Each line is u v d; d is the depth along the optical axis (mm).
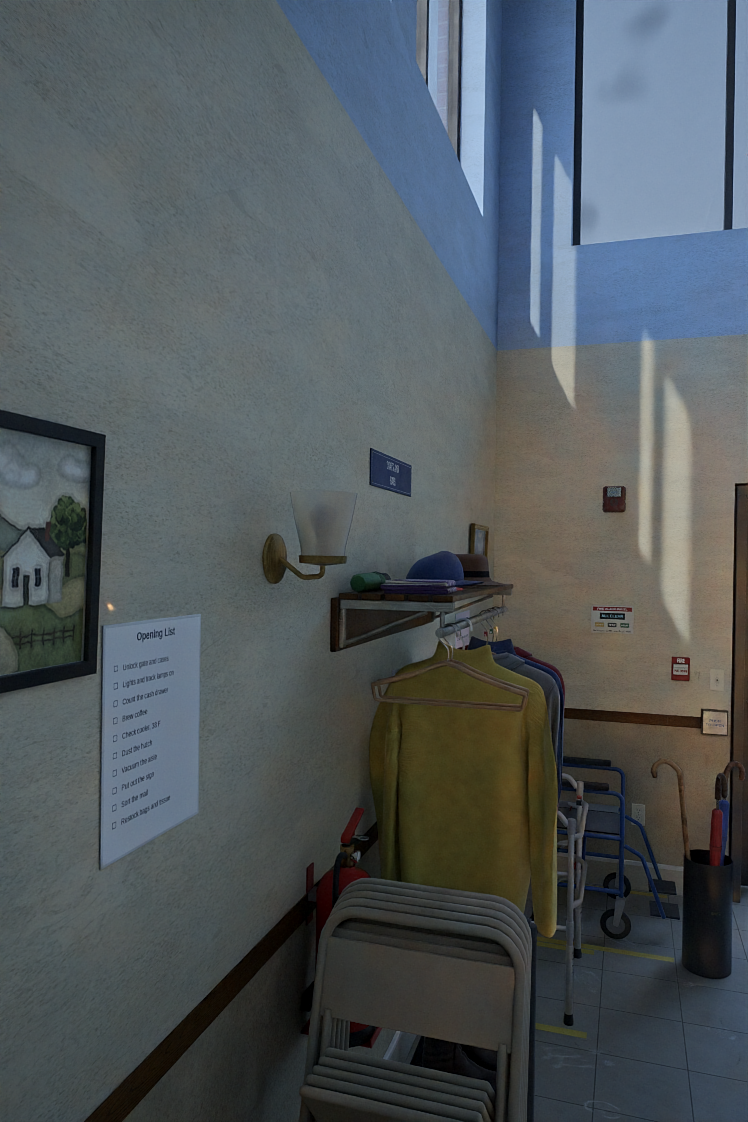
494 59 4306
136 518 1250
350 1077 1491
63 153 1078
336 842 2137
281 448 1763
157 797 1311
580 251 4390
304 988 1938
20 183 1003
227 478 1529
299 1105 1919
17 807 1015
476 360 3943
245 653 1612
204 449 1445
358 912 1667
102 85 1154
